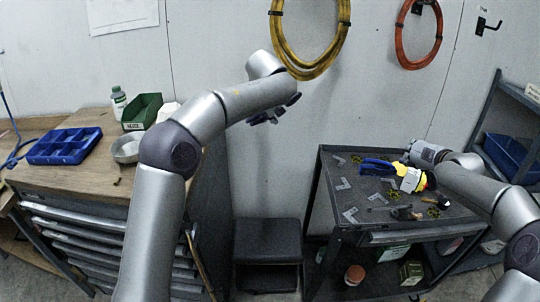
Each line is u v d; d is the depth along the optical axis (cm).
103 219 60.6
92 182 57.7
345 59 88.8
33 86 92.1
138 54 87.6
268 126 108.3
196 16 79.7
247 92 40.1
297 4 77.0
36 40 77.2
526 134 102.5
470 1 66.4
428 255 137.8
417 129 106.3
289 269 135.7
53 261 86.9
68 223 66.3
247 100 39.8
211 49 87.8
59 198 58.2
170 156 29.8
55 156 60.2
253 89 41.2
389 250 126.7
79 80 92.8
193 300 96.5
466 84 89.6
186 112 33.2
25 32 73.3
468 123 102.0
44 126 105.5
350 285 122.5
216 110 34.9
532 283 13.6
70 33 78.4
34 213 65.6
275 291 134.2
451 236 76.6
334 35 83.4
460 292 120.8
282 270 135.0
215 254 91.2
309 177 125.8
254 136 111.6
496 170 88.3
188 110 33.4
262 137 111.8
